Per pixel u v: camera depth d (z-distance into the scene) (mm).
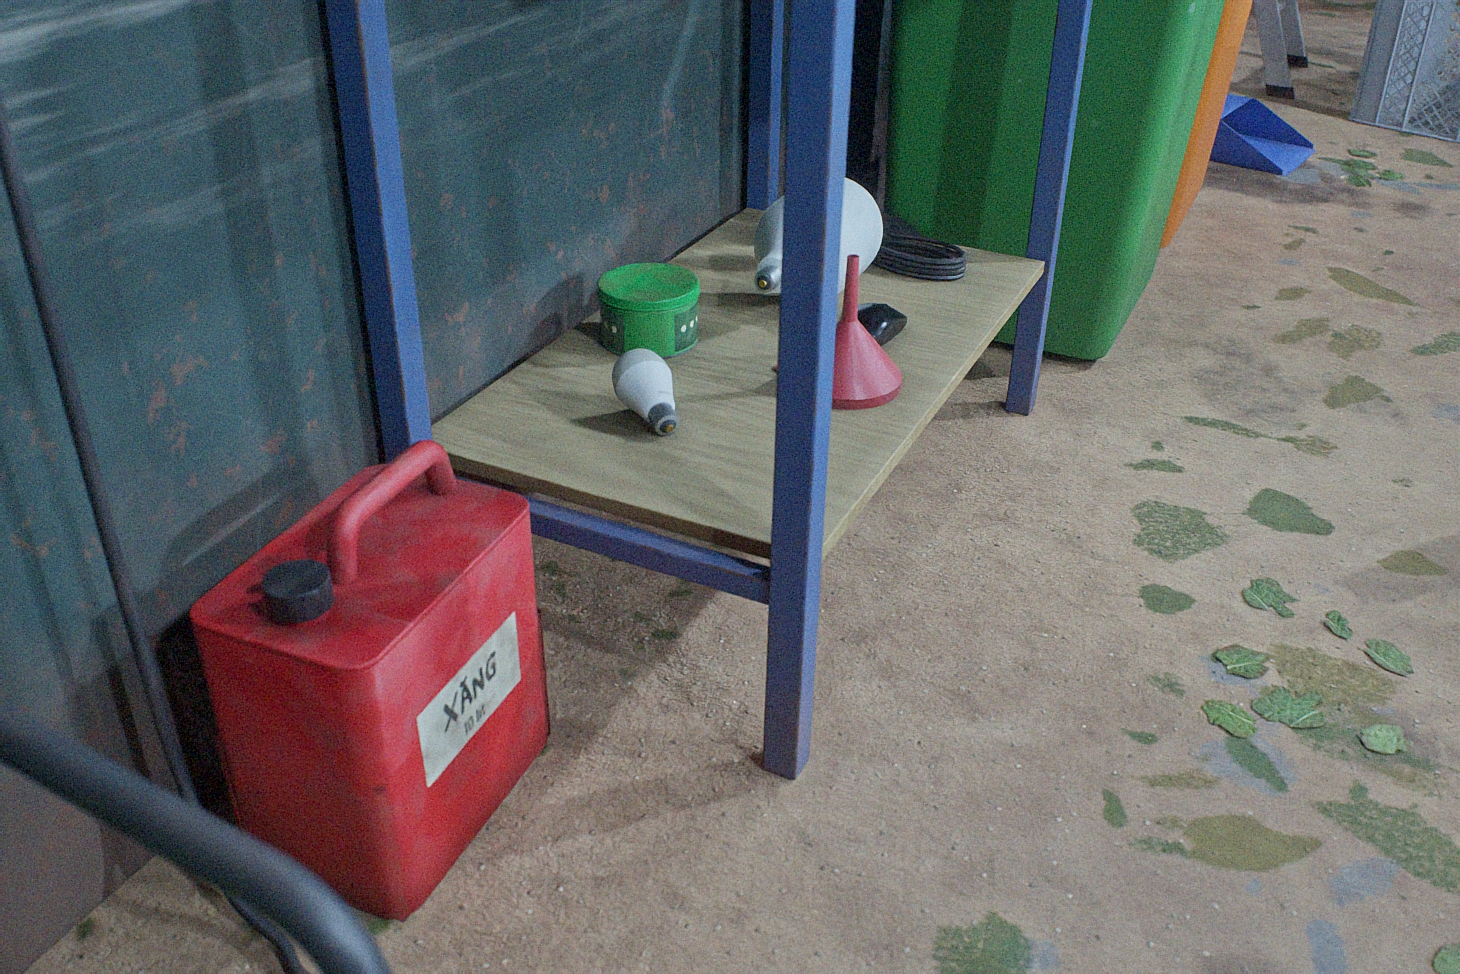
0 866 979
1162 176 1884
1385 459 1753
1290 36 3636
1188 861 1143
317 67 1081
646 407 1308
